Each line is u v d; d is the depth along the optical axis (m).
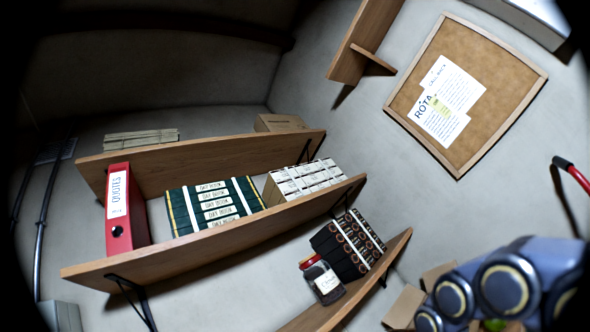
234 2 0.753
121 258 0.241
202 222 0.414
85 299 0.241
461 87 0.462
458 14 0.390
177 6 0.602
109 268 0.222
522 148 0.343
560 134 0.229
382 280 0.732
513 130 0.360
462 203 0.537
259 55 1.126
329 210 0.916
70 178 0.422
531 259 0.051
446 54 0.469
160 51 0.723
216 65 1.006
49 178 0.354
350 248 0.580
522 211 0.353
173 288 0.424
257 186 0.874
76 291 0.235
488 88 0.390
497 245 0.424
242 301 0.493
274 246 0.691
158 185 0.568
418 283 0.704
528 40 0.240
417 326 0.130
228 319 0.432
